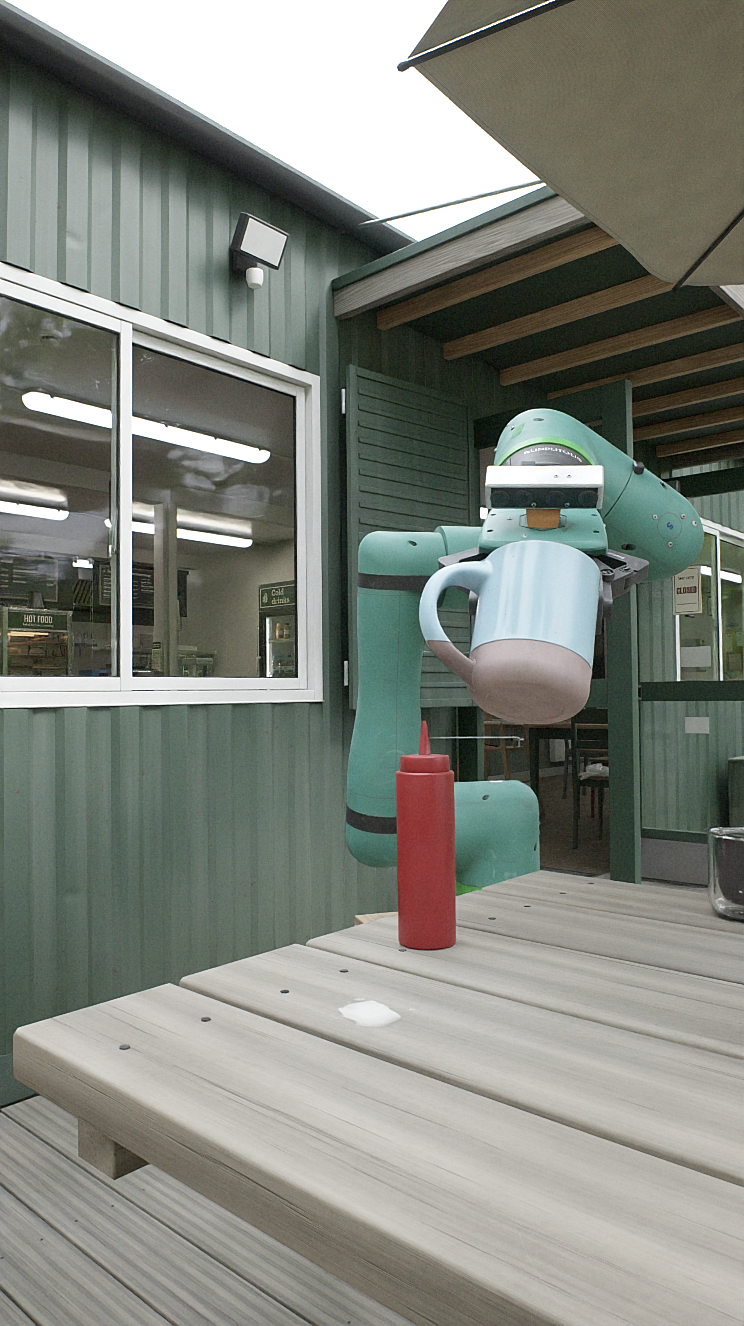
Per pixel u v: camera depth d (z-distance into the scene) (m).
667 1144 0.449
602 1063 0.550
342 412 2.917
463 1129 0.470
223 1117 0.486
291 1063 0.557
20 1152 1.849
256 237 2.595
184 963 2.468
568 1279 0.346
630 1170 0.426
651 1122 0.473
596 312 3.038
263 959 0.778
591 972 0.729
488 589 0.598
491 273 2.825
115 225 2.365
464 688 3.228
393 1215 0.391
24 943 2.120
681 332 3.215
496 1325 0.342
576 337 3.404
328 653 2.933
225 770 2.596
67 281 2.248
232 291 2.675
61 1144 1.883
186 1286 1.421
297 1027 0.631
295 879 2.795
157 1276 1.446
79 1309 1.365
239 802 2.647
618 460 0.864
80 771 2.245
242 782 2.658
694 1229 0.377
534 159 1.737
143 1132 0.507
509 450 0.819
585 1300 0.333
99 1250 1.516
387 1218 0.389
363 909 3.029
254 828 2.679
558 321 3.113
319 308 2.957
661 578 0.900
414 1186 0.415
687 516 0.874
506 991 0.687
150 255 2.455
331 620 2.946
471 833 1.337
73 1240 1.547
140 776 2.382
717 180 1.945
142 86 2.284
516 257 2.762
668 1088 0.513
